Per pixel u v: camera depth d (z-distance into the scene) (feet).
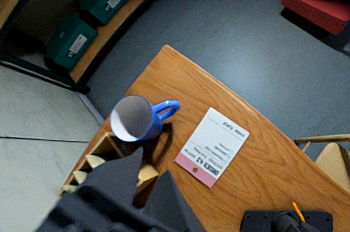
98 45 4.147
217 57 3.825
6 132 1.595
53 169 1.820
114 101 4.462
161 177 0.464
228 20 3.885
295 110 3.131
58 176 1.799
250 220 1.018
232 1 3.935
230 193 1.130
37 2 3.593
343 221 0.847
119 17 4.110
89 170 1.329
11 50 3.158
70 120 3.142
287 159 1.046
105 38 4.113
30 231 1.060
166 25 4.382
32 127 2.052
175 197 0.349
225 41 3.826
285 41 3.383
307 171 0.980
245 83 3.550
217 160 1.192
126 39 4.710
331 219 0.846
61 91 3.809
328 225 0.846
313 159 2.842
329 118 2.848
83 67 4.182
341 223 0.848
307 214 0.898
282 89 3.282
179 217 0.292
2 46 2.982
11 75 2.485
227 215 1.105
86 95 4.826
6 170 1.283
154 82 1.445
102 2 3.632
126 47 4.653
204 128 1.256
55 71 4.463
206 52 3.923
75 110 3.656
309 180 0.963
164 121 1.364
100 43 4.137
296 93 3.169
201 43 3.997
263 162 1.098
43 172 1.644
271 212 0.983
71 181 1.249
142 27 4.614
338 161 1.579
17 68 2.817
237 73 3.634
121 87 4.465
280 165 1.055
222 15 3.954
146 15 4.660
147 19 4.618
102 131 1.528
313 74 3.084
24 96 2.392
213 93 1.284
